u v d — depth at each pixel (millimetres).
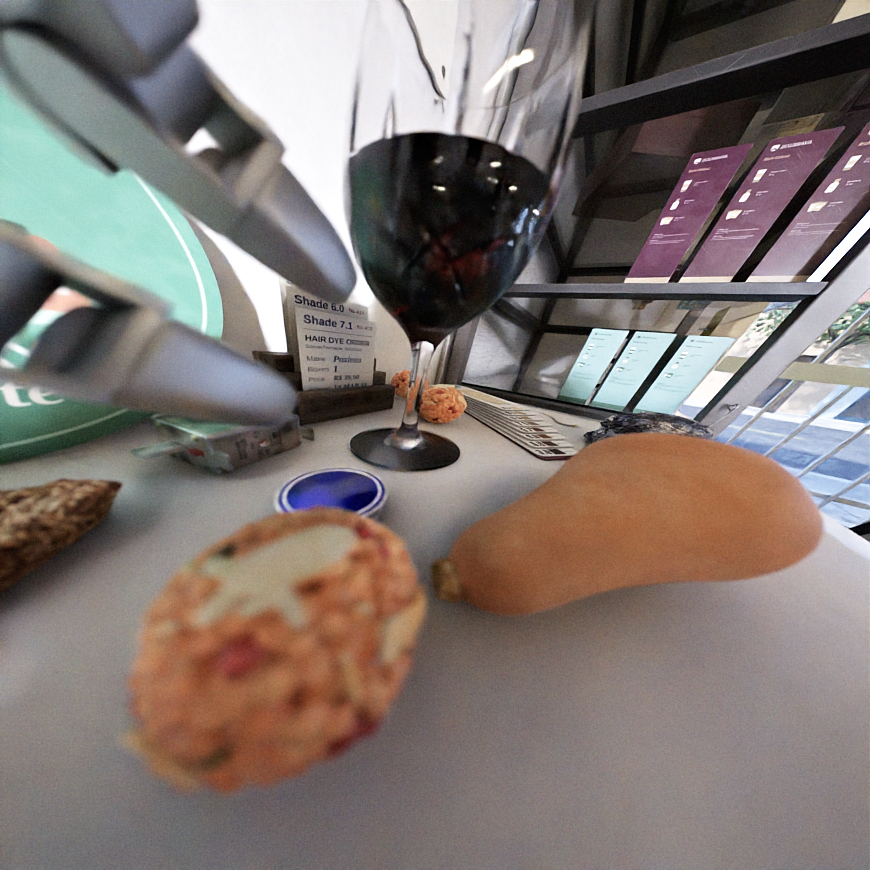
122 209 126
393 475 141
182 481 115
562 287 376
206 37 143
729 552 65
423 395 227
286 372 191
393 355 401
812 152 257
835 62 227
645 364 390
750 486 66
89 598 65
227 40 149
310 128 197
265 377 58
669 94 270
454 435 217
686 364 366
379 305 332
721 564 66
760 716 58
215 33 145
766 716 58
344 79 199
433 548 94
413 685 56
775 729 56
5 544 59
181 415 52
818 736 55
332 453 158
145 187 131
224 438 115
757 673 66
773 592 93
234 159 55
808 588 96
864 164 246
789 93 272
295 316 181
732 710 58
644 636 72
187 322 152
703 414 355
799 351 286
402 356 421
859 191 253
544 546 65
